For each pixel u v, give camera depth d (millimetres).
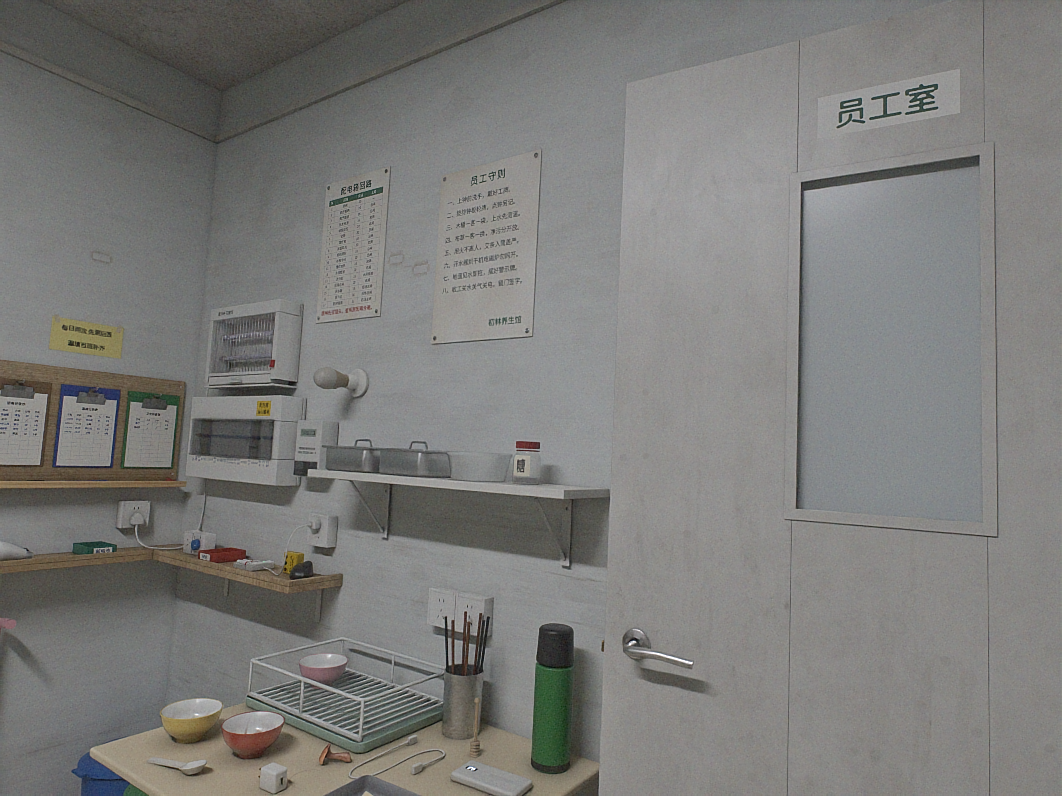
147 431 2220
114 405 2138
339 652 1815
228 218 2352
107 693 2132
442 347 1708
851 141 1082
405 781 1215
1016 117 973
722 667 1101
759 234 1140
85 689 2081
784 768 1040
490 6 1729
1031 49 972
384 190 1888
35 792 1972
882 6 1185
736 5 1342
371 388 1845
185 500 2332
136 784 1178
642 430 1209
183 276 2342
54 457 2003
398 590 1713
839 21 1224
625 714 1173
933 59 1034
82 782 1945
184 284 2344
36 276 1984
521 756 1339
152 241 2257
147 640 2233
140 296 2224
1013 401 942
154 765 1229
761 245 1136
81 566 2075
